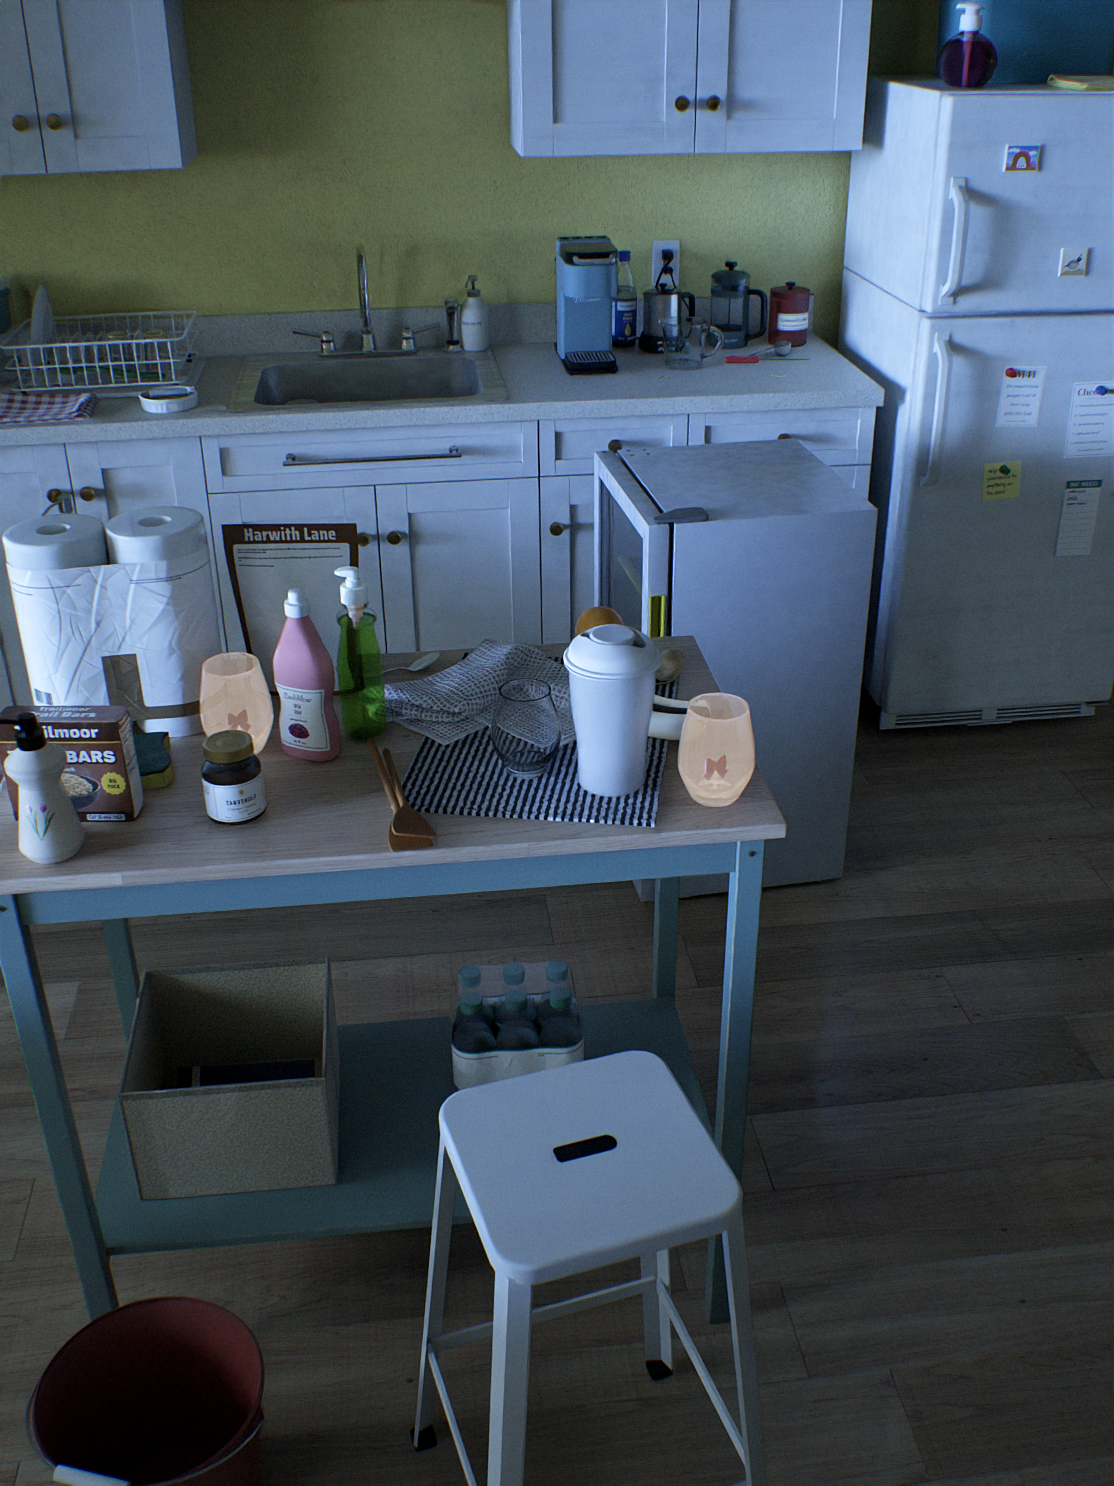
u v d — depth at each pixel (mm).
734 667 2826
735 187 3637
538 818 1696
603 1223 1446
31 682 1848
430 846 1640
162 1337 1864
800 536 2720
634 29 3150
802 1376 2029
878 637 3643
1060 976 2833
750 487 2844
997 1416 1964
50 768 1570
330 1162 2024
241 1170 2012
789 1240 2252
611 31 3146
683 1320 2119
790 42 3199
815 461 2990
